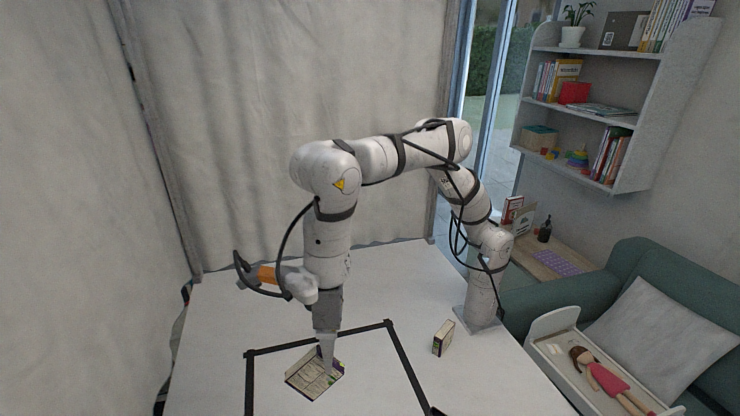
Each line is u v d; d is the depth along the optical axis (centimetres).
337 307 53.5
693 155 147.4
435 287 125.4
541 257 202.1
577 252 211.6
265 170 121.1
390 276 130.7
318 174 43.0
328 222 46.2
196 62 101.2
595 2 180.3
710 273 131.8
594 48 180.3
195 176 114.3
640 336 134.3
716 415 123.2
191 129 108.1
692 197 149.8
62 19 66.1
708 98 140.0
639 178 159.4
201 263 130.6
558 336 140.7
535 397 88.0
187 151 110.0
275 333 105.4
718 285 126.7
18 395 44.4
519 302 149.7
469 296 105.2
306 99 115.2
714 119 139.0
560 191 218.1
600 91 183.9
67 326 56.3
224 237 129.4
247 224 128.0
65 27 66.8
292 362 96.3
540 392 89.3
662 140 152.2
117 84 88.9
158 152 104.1
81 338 59.6
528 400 87.3
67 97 63.8
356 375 92.9
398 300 119.1
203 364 95.3
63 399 50.8
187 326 107.3
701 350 121.8
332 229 47.3
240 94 107.5
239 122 111.9
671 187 157.1
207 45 98.8
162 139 102.8
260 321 109.6
